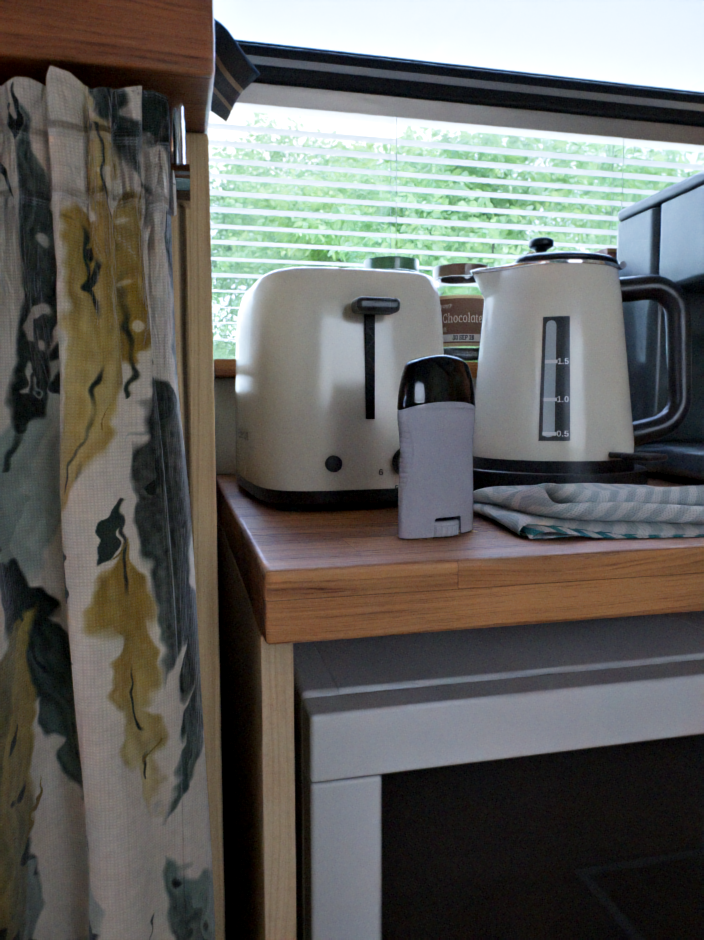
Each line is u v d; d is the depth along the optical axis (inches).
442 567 15.37
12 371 13.46
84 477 12.51
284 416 22.10
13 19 12.23
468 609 15.60
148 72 12.99
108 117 12.47
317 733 17.21
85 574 12.75
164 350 13.58
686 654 21.06
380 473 22.61
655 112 40.75
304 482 22.08
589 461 25.37
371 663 20.38
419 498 17.63
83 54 12.53
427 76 37.49
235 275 37.35
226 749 29.60
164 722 13.89
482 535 18.30
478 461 27.46
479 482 26.66
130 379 13.12
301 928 19.27
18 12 12.24
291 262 38.06
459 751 18.13
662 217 30.37
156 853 14.03
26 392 13.57
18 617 13.84
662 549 16.66
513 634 22.90
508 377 26.25
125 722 13.30
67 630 14.27
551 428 25.38
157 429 13.44
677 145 42.05
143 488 13.33
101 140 12.44
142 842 13.65
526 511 19.08
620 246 33.52
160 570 13.63
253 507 23.39
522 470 25.83
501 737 18.37
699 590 16.92
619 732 19.17
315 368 21.87
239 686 21.74
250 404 24.41
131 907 13.46
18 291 13.29
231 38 15.64
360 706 17.66
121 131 12.88
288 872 16.10
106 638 12.99
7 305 13.29
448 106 38.39
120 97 12.77
